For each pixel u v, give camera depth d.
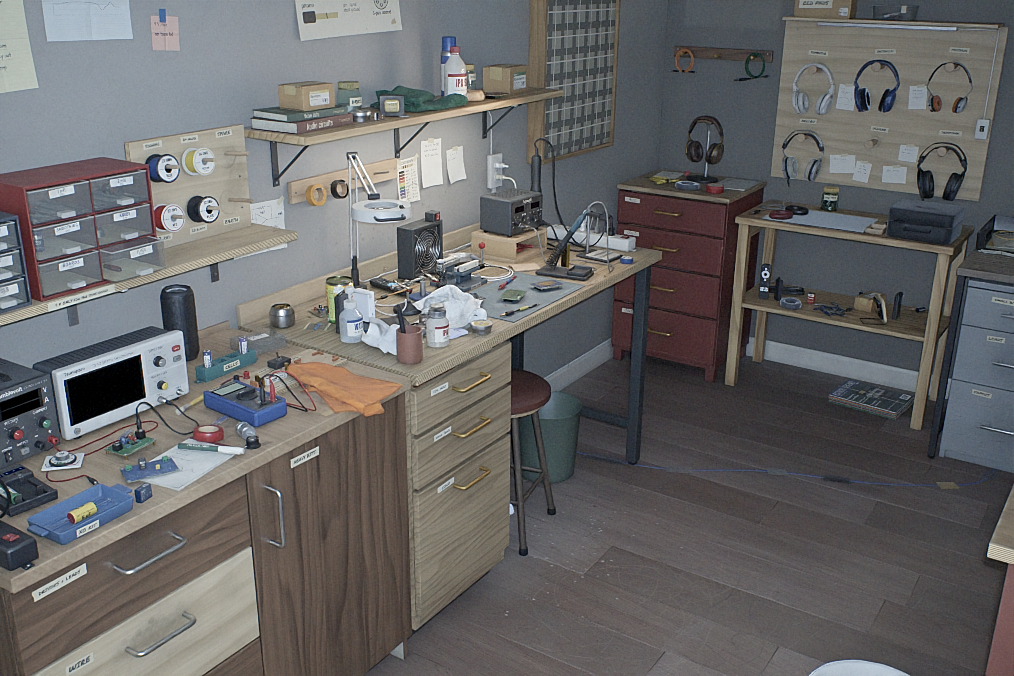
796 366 4.595
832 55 4.104
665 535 3.230
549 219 3.976
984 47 3.792
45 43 2.106
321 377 2.309
